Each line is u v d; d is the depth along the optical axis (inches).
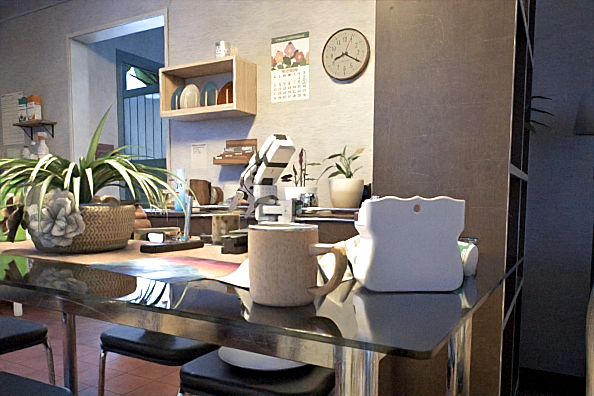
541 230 84.63
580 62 79.90
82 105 147.65
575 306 82.90
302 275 22.49
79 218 40.95
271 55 109.03
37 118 148.80
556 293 84.20
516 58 64.52
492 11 49.20
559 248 83.45
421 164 53.94
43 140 148.67
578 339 83.05
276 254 22.18
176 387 88.29
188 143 123.22
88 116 149.70
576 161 81.24
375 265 25.93
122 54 160.57
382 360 58.01
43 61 149.91
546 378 85.57
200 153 121.39
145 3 126.97
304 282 22.61
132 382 90.65
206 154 120.46
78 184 40.06
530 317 86.55
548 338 85.35
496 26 49.12
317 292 22.46
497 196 50.27
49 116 150.46
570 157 81.63
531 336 86.70
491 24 49.34
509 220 66.44
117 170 43.19
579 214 81.59
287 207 45.95
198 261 38.01
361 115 99.56
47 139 151.81
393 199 25.67
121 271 33.25
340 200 87.93
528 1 63.33
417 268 26.09
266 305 22.89
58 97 147.59
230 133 116.43
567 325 83.72
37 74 151.88
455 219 25.97
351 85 100.16
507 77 48.97
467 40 50.59
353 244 40.78
